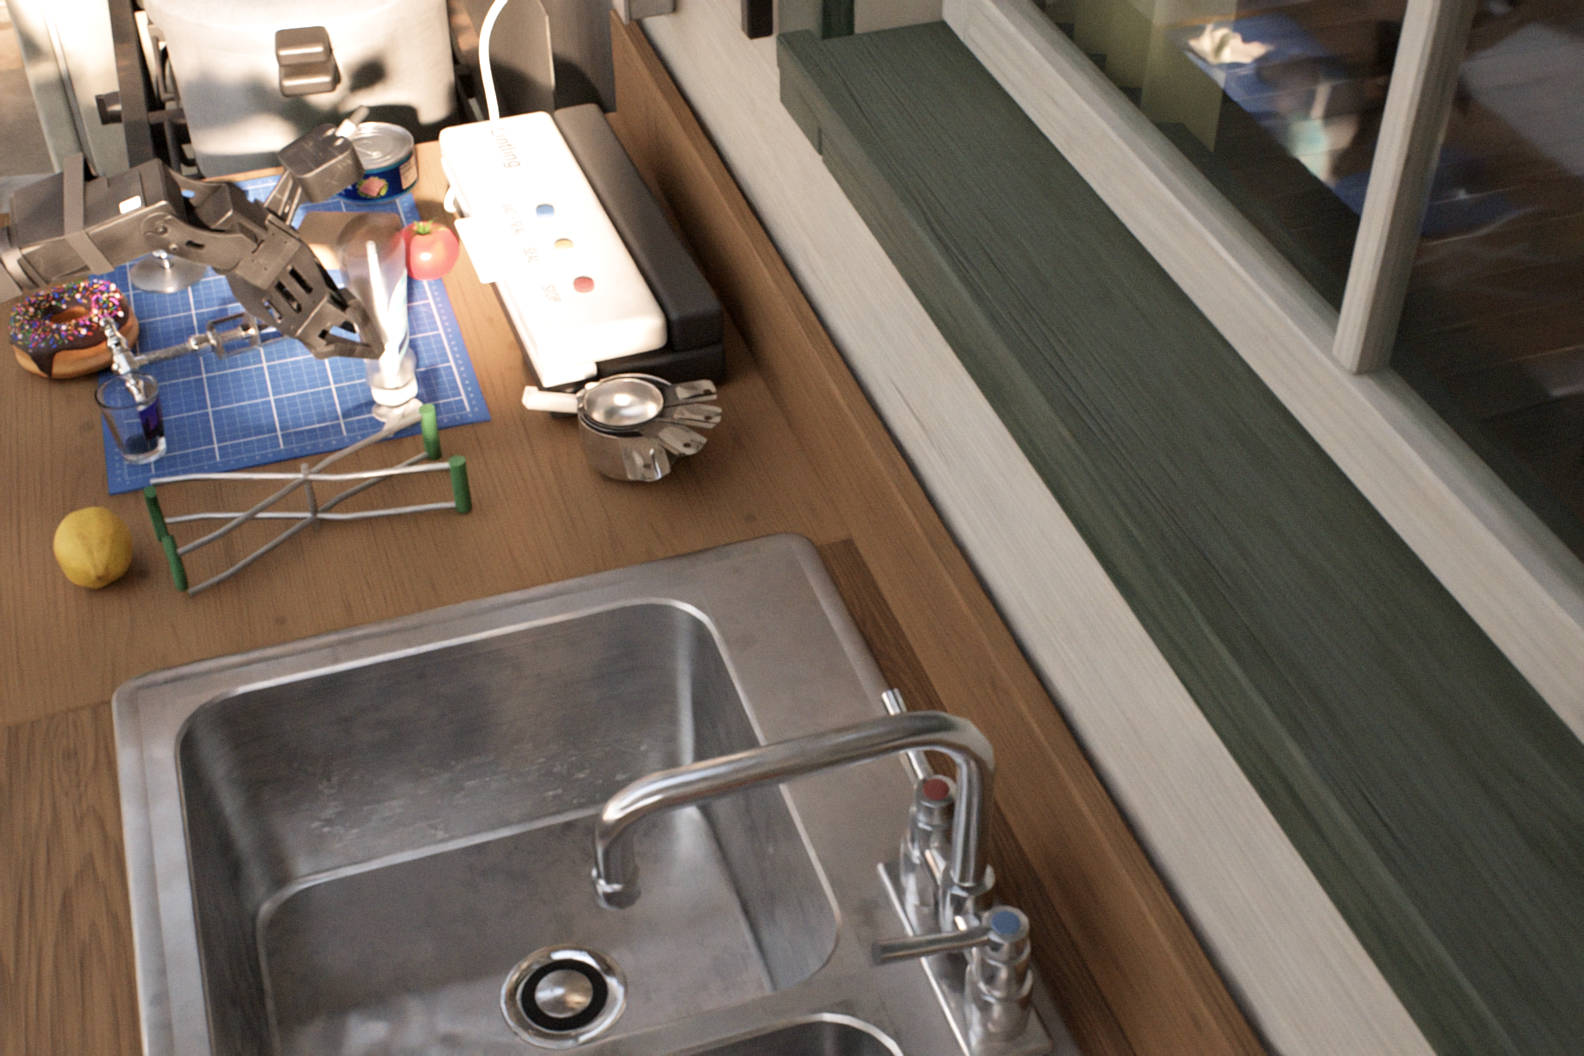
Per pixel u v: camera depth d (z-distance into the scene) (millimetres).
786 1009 1093
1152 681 1002
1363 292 868
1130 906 1029
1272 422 946
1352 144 3686
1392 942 784
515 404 1540
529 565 1390
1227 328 992
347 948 1364
